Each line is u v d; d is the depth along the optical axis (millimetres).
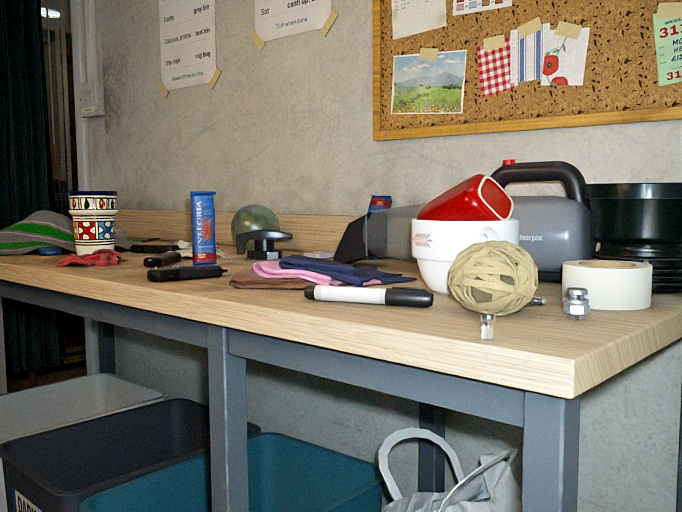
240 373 760
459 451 1095
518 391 507
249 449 1285
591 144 911
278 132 1326
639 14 848
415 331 546
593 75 892
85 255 1130
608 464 930
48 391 1655
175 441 1532
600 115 885
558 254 807
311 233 1260
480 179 725
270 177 1352
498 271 585
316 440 1321
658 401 878
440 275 722
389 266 1013
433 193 1090
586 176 919
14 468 1202
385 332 558
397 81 1108
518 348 485
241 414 765
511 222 712
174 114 1558
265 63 1336
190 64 1498
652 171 861
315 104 1252
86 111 1783
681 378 857
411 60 1086
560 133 939
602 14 878
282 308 656
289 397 1365
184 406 1525
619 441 917
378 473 1142
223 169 1451
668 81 829
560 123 923
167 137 1584
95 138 1812
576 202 817
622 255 750
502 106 985
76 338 3925
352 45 1181
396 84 1110
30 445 1302
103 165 1795
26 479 1164
